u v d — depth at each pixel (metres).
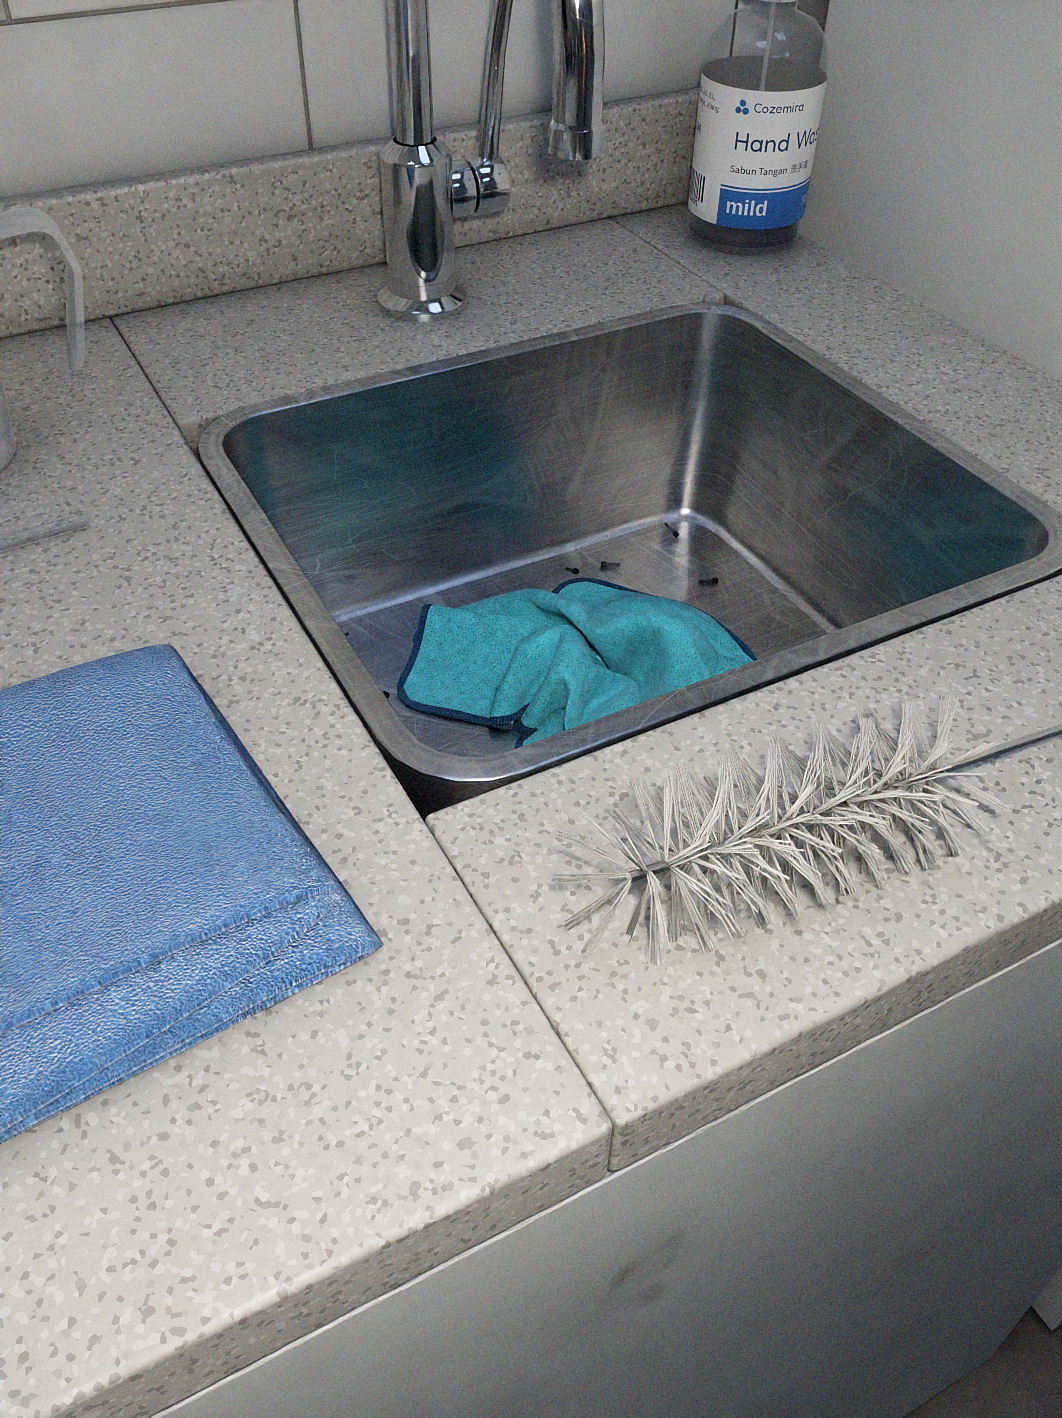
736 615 0.716
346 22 0.672
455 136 0.724
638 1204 0.382
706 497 0.781
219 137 0.677
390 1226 0.308
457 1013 0.355
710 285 0.734
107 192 0.650
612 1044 0.348
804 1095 0.393
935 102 0.718
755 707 0.454
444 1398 0.408
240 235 0.698
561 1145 0.325
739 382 0.719
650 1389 0.535
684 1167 0.381
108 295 0.683
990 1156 0.571
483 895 0.387
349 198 0.715
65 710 0.425
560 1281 0.391
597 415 0.716
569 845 0.403
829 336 0.684
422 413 0.657
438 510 0.702
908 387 0.640
